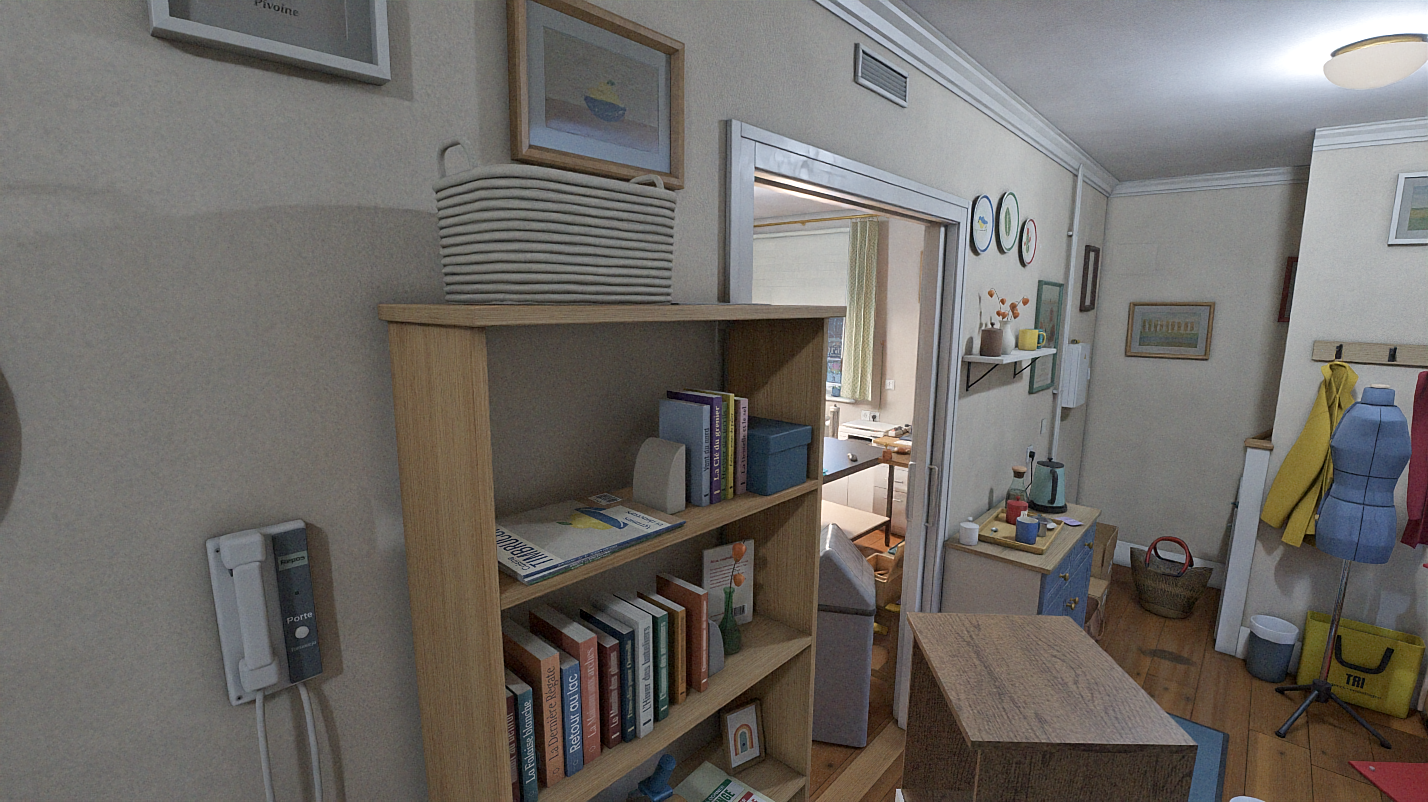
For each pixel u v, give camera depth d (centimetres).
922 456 240.4
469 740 80.8
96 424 64.2
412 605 89.2
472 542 72.7
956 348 236.2
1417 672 256.7
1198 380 386.5
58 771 64.4
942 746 172.7
